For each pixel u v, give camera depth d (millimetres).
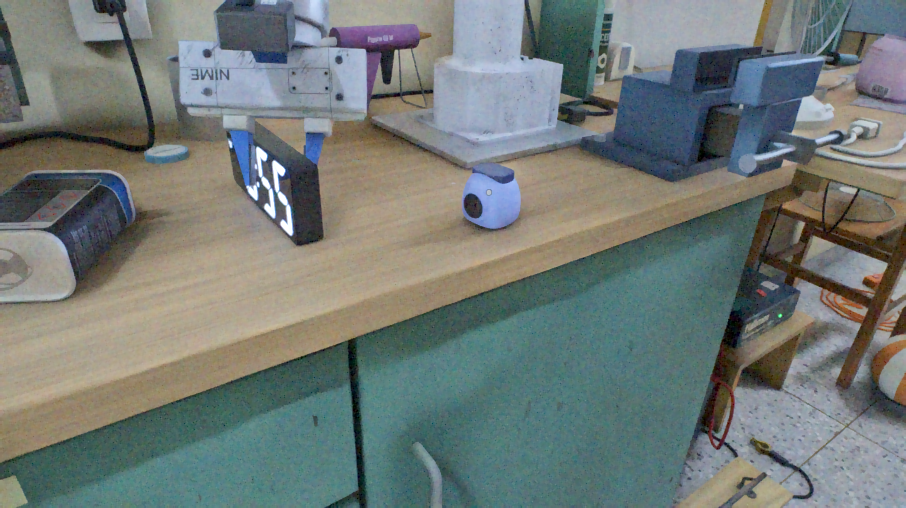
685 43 1226
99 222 388
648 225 529
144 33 639
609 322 597
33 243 339
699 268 665
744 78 497
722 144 563
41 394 282
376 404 445
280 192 429
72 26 624
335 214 483
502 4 614
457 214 491
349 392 423
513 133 665
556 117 713
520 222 481
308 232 428
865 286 2172
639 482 825
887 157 680
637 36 1131
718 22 1263
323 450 432
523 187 553
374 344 418
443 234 456
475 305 465
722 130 560
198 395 351
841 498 1305
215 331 333
